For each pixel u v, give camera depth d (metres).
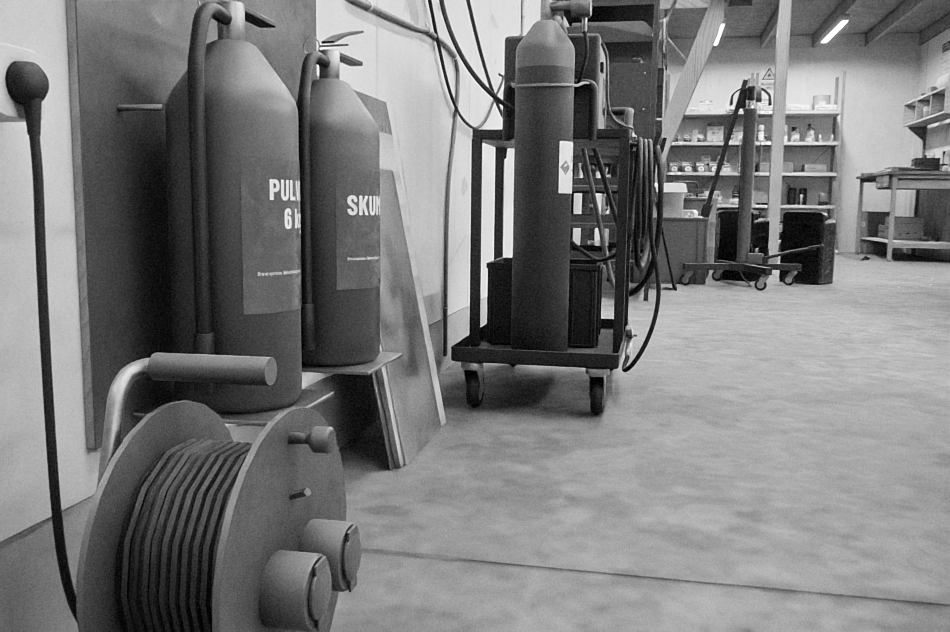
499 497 1.488
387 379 1.647
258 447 0.719
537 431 1.930
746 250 5.650
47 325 0.812
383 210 1.771
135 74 1.010
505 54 2.189
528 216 2.045
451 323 2.715
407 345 1.785
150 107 0.970
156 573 0.715
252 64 1.010
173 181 1.012
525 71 2.011
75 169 0.927
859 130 10.451
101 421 0.973
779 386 2.453
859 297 5.027
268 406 1.042
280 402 1.051
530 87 2.007
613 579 1.163
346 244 1.315
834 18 9.104
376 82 1.903
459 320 2.824
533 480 1.583
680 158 10.922
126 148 0.999
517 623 1.037
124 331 1.009
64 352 0.927
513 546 1.273
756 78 10.190
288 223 1.038
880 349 3.134
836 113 10.095
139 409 1.044
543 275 2.052
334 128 1.288
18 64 0.768
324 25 1.600
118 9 0.973
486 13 3.040
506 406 2.169
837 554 1.255
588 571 1.190
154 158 1.055
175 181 1.008
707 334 3.461
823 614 1.067
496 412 2.104
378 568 1.190
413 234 2.239
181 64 1.106
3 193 0.831
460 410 2.120
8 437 0.850
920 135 9.824
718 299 4.818
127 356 1.016
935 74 9.602
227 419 1.006
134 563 0.719
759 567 1.207
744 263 5.644
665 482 1.579
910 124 9.565
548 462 1.696
